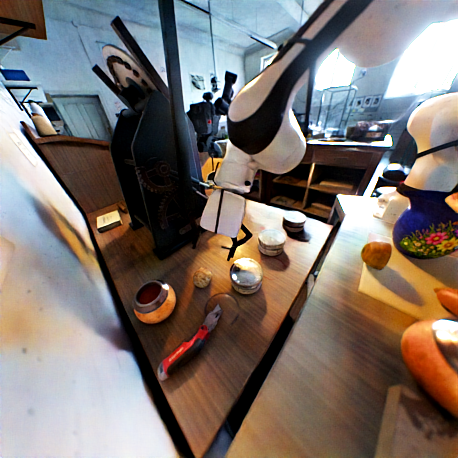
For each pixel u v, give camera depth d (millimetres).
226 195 340
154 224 446
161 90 339
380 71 3972
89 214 837
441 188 399
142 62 295
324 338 195
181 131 327
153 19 3627
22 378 93
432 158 390
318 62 171
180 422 203
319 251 452
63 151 701
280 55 181
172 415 256
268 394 157
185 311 340
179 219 478
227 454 128
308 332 203
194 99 5287
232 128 213
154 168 341
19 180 292
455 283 232
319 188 1591
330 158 1374
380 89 4134
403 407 125
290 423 139
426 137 390
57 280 207
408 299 221
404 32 170
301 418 141
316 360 177
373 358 171
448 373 115
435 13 162
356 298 233
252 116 187
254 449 128
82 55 3078
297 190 2325
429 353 128
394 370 160
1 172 240
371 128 1344
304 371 170
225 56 5512
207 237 561
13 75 962
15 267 148
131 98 385
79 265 326
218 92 5872
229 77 1357
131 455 128
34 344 116
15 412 79
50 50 2757
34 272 171
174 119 308
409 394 131
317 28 160
